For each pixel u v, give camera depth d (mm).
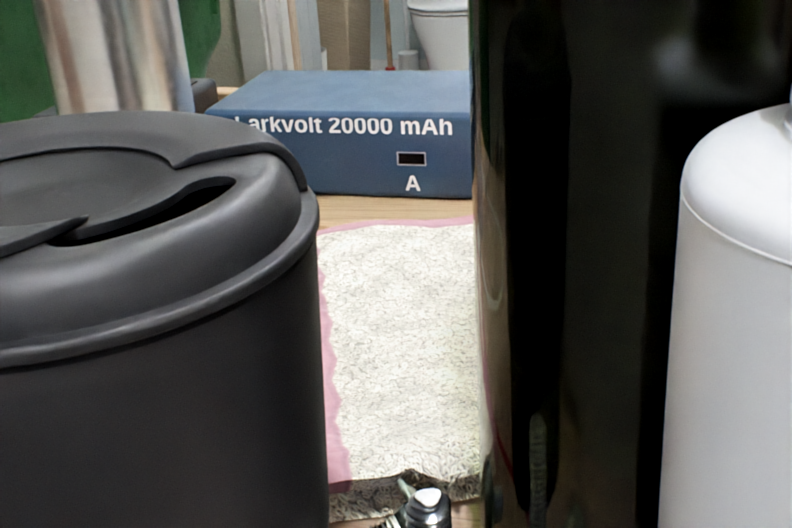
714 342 134
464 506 285
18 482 144
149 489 151
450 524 207
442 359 331
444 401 307
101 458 145
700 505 146
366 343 341
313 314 175
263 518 169
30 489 145
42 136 193
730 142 141
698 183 135
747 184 127
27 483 144
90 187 181
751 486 134
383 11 4419
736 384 132
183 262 145
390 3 4396
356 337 344
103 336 137
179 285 144
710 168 135
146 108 401
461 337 345
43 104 1110
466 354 333
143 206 159
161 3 395
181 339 144
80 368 138
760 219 122
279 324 161
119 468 147
